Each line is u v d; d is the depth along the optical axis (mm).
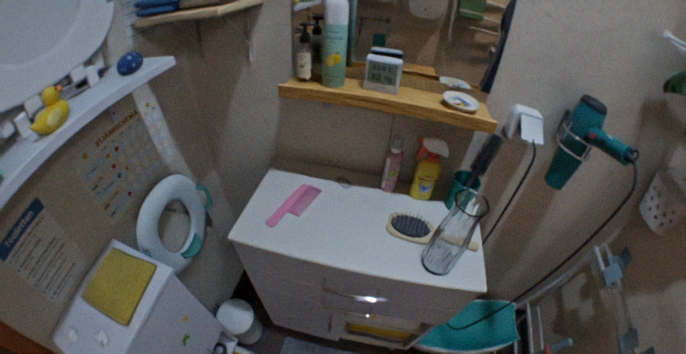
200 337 605
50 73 232
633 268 544
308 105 688
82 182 410
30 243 279
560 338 820
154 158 632
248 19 548
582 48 397
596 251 648
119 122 488
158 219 629
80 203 410
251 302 1286
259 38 585
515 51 465
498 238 856
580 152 448
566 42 406
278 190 716
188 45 627
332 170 786
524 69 483
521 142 602
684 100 308
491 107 568
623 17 300
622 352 356
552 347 719
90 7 266
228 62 645
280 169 779
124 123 504
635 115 425
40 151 200
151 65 379
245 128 787
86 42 282
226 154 884
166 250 682
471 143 646
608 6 306
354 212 673
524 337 1096
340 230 629
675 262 351
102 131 446
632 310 482
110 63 418
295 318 924
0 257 202
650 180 509
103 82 340
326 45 499
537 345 961
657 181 410
